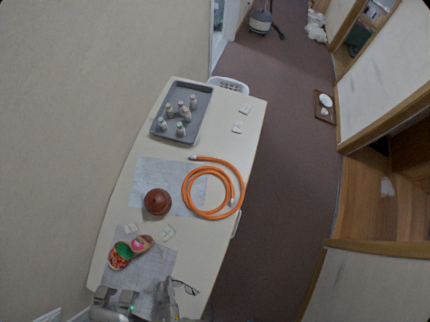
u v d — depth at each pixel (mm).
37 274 272
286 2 2818
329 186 1547
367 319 516
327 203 1495
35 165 267
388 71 903
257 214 1457
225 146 712
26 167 242
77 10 210
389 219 1436
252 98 789
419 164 1161
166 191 593
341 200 1506
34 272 261
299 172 1580
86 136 424
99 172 535
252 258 1344
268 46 2124
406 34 592
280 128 1710
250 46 2096
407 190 1554
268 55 2054
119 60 434
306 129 1724
